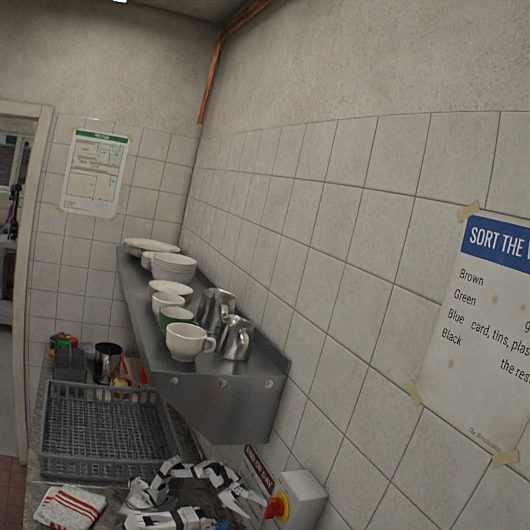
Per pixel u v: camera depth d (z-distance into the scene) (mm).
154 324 1076
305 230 966
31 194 1784
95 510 981
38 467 1096
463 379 503
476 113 530
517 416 409
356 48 845
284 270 1035
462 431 483
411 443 566
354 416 705
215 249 1555
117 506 1056
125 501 1067
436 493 494
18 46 1569
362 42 825
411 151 663
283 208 1085
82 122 1811
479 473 438
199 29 1900
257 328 1117
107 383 1758
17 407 1974
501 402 437
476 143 530
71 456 1095
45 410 1283
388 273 687
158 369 828
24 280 1862
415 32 661
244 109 1490
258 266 1180
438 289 577
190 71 1946
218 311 1105
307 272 933
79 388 1622
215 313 1104
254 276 1196
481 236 512
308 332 893
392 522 554
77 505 967
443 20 591
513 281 454
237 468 1122
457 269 546
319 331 855
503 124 483
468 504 437
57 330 1999
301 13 1142
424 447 540
